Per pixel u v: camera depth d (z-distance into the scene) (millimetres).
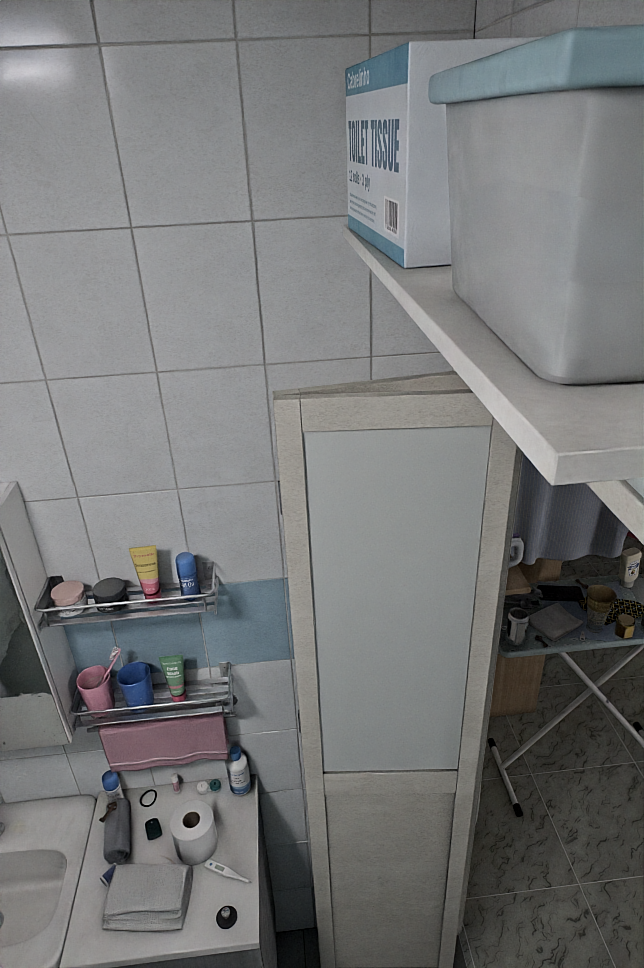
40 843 1613
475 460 1114
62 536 1334
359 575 1240
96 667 1486
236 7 929
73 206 1034
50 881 1645
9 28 915
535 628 2156
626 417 334
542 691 3038
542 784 2619
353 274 1131
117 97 968
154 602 1351
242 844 1590
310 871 2022
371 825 1635
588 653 3238
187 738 1579
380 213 750
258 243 1090
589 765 2686
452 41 586
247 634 1515
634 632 2118
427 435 1091
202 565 1402
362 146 804
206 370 1190
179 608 1336
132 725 1543
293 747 1726
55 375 1167
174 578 1414
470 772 1517
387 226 725
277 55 962
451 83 451
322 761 1508
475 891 2269
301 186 1053
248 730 1676
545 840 2417
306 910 2129
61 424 1214
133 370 1176
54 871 1635
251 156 1024
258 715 1653
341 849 1688
